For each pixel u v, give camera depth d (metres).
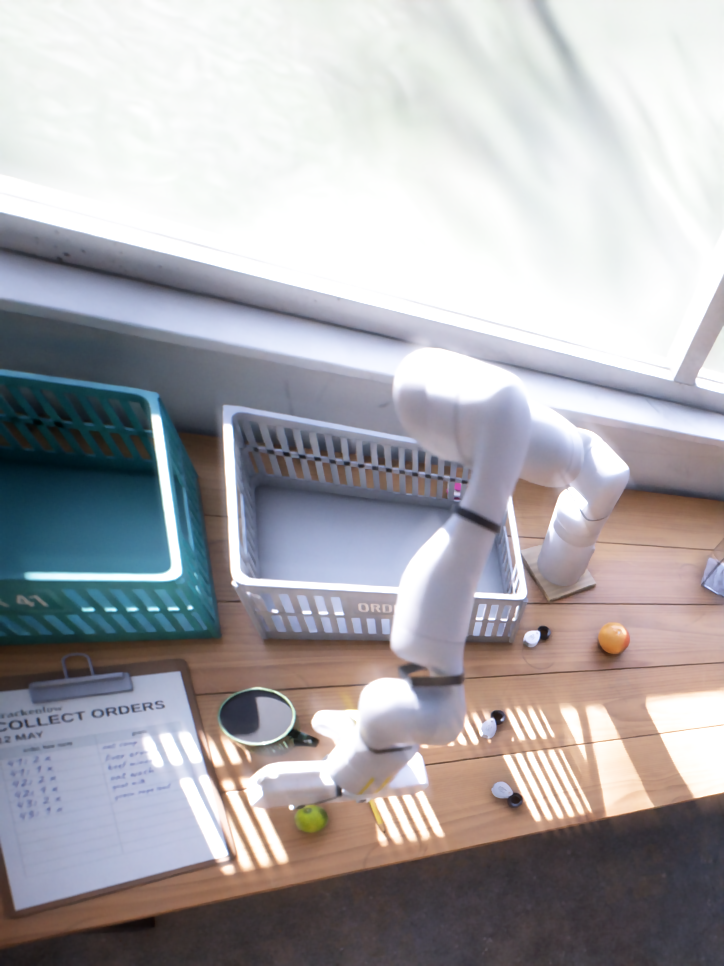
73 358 0.779
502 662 1.057
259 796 0.643
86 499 0.814
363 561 0.980
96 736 0.750
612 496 0.913
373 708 0.545
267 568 0.904
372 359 0.883
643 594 1.261
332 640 0.925
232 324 0.794
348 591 0.804
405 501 1.041
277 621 0.890
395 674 0.958
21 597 0.660
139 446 0.869
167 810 0.764
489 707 1.021
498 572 1.098
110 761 0.750
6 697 0.719
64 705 0.743
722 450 1.311
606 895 1.830
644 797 1.123
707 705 1.262
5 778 0.698
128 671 0.785
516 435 0.523
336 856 0.846
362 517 1.000
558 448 0.677
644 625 1.239
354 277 0.855
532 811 1.007
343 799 0.734
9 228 0.671
